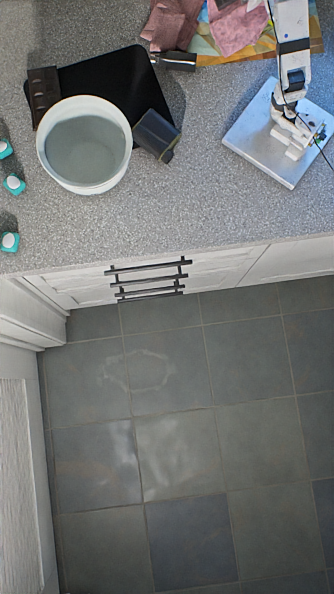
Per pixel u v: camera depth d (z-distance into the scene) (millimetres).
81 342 1903
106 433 1853
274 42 1089
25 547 1458
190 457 1840
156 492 1822
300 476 1830
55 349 1900
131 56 1081
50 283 1331
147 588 1774
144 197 1038
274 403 1869
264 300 1927
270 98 1051
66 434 1853
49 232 1027
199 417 1862
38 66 1082
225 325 1913
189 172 1046
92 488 1824
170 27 1079
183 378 1883
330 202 1036
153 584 1776
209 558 1788
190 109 1067
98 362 1892
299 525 1805
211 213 1032
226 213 1032
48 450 1844
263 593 1771
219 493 1821
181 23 1075
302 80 907
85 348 1900
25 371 1698
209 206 1035
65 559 1788
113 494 1821
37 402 1810
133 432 1854
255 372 1886
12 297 1203
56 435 1852
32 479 1628
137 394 1874
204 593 1771
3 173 1046
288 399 1871
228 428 1856
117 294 1409
